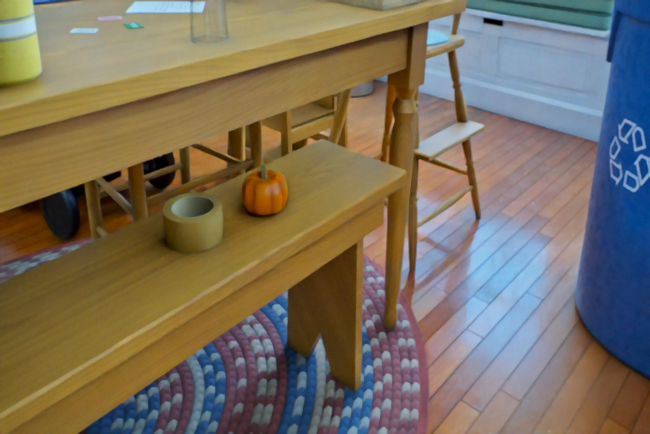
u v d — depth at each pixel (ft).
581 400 4.658
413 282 6.006
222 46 2.907
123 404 4.493
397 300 5.256
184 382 4.704
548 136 9.669
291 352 5.033
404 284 5.971
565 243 6.735
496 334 5.329
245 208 3.803
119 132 2.708
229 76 3.130
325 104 7.854
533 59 9.917
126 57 2.686
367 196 4.017
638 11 4.359
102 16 3.487
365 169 4.368
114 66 2.552
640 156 4.526
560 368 4.966
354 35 3.499
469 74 10.805
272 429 4.317
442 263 6.321
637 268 4.714
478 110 10.735
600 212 5.078
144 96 2.504
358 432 4.310
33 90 2.238
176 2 3.924
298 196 3.966
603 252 5.051
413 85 4.496
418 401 4.583
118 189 5.816
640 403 4.644
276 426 4.342
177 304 2.922
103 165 2.686
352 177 4.243
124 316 2.833
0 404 2.343
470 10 10.394
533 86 10.046
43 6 3.722
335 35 3.366
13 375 2.481
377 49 4.093
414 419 4.427
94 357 2.588
